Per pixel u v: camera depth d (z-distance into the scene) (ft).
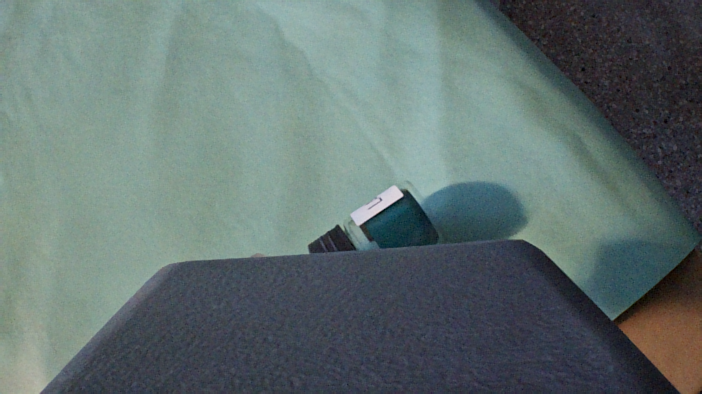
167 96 0.856
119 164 0.836
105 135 0.858
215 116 0.828
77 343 0.761
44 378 0.754
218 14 0.887
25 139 0.892
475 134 0.730
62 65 0.925
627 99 3.625
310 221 0.754
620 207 0.668
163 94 0.859
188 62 0.869
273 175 0.783
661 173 3.432
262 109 0.817
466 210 0.713
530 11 3.956
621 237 0.656
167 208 0.798
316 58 0.823
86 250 0.803
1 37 0.991
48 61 0.937
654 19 3.764
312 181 0.770
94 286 0.783
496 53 0.758
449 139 0.739
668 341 0.625
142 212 0.804
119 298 0.770
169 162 0.820
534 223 0.686
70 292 0.788
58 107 0.897
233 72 0.846
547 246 0.676
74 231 0.817
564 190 0.685
